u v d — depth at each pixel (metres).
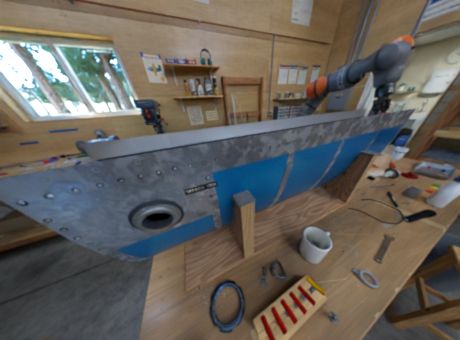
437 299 0.871
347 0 2.022
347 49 2.176
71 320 0.883
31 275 1.150
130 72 1.445
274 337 0.240
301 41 2.089
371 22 1.829
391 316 0.816
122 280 1.076
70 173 0.153
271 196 0.406
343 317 0.302
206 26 1.529
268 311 0.294
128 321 0.863
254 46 1.839
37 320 0.892
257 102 2.269
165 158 0.192
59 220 0.174
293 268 0.396
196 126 2.024
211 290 0.360
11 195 0.141
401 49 0.546
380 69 0.600
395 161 0.992
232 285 0.358
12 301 0.994
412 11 1.539
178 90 1.708
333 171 0.510
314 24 2.048
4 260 1.287
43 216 0.164
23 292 1.041
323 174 0.482
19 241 1.266
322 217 0.561
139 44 1.375
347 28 2.107
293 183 0.412
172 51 1.508
